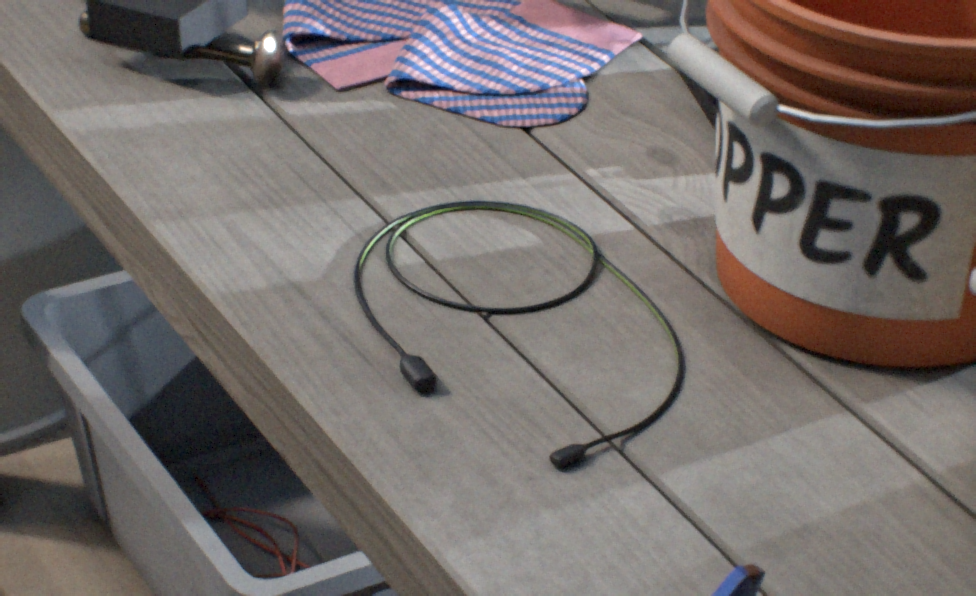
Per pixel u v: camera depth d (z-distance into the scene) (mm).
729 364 1594
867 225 1529
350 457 1505
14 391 2905
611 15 1983
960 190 1508
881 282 1550
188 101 1845
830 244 1547
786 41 1494
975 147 1491
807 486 1494
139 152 1783
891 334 1572
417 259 1681
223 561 2113
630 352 1601
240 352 1615
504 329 1620
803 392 1572
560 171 1782
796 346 1612
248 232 1702
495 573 1418
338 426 1526
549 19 1960
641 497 1479
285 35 1904
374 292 1647
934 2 1689
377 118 1835
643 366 1589
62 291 2437
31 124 1865
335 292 1646
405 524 1456
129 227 1738
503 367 1582
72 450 2598
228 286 1647
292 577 2099
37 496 2535
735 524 1462
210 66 1890
